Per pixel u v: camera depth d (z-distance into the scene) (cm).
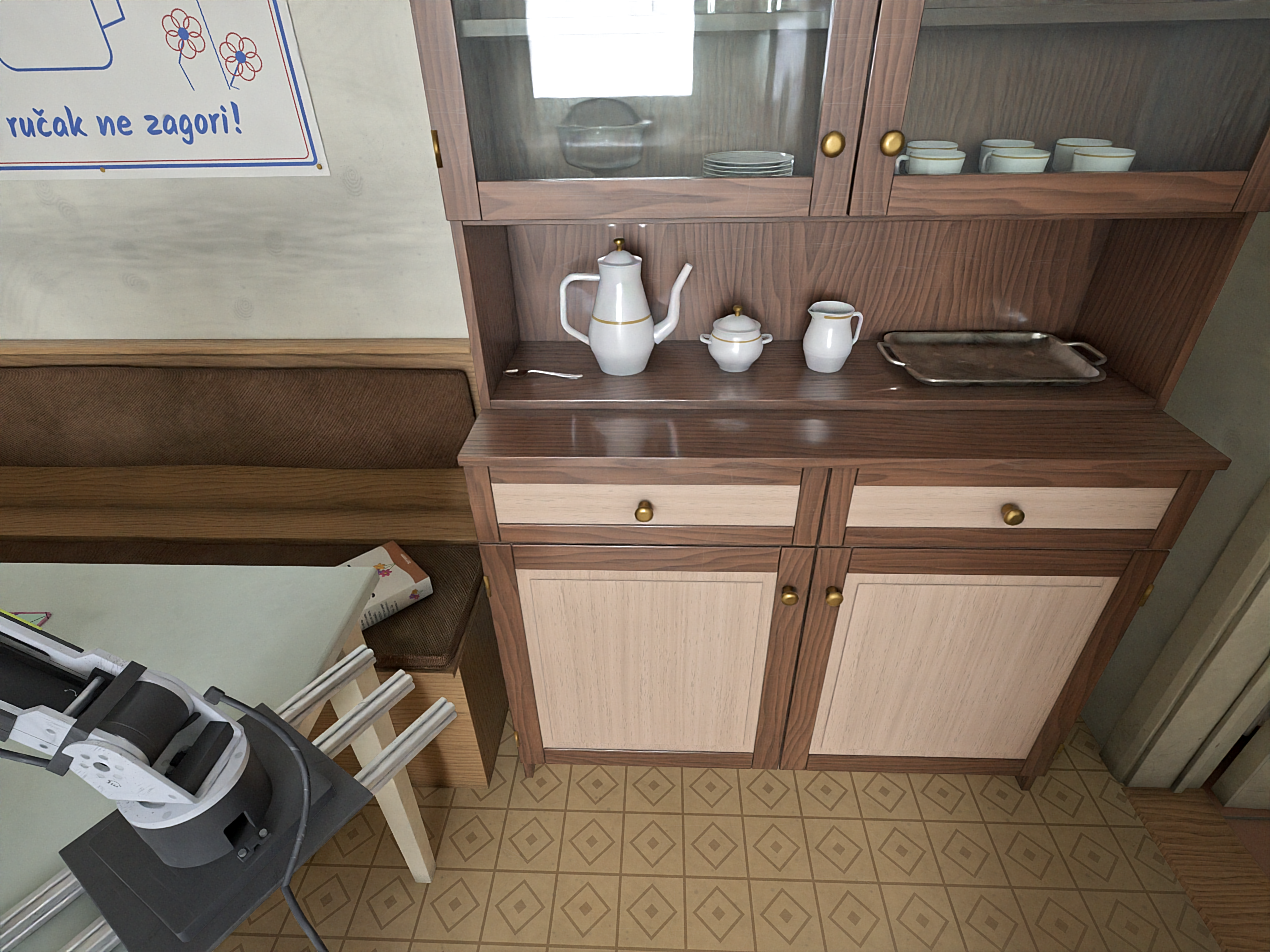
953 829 133.4
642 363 113.5
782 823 135.1
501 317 113.9
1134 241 107.3
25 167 116.2
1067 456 92.0
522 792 141.8
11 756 47.8
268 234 121.4
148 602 86.3
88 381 133.3
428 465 141.8
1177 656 124.6
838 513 99.6
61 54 106.2
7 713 46.1
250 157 113.8
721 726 129.2
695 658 118.7
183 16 102.8
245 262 124.5
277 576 90.2
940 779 142.6
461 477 147.4
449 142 84.3
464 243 93.1
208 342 131.0
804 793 140.5
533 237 117.8
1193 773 134.6
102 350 130.1
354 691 94.1
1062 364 113.7
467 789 142.7
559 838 133.3
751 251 117.6
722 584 108.6
